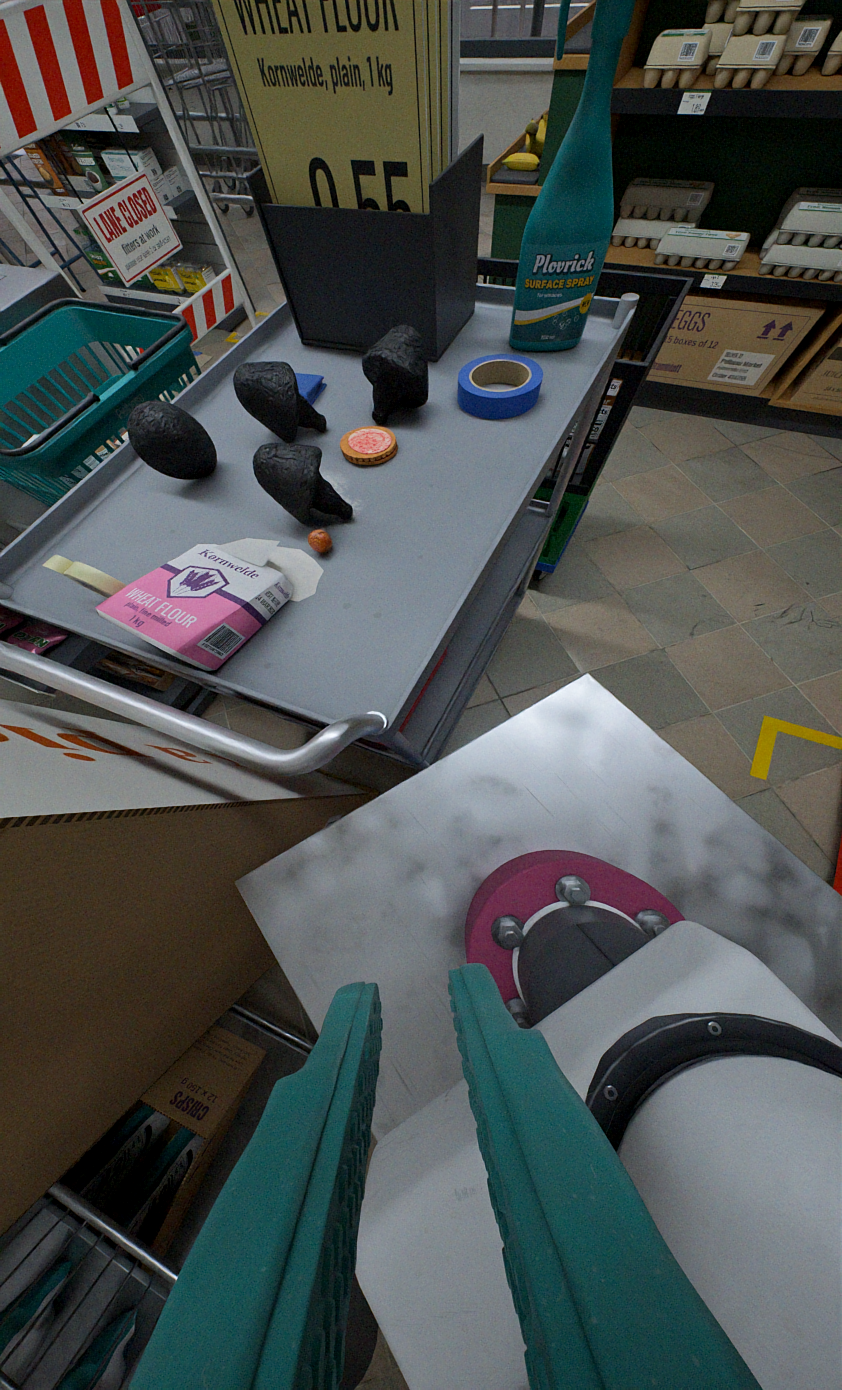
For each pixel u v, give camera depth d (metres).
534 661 1.250
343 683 0.327
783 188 1.144
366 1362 0.723
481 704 1.209
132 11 1.327
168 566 0.328
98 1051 0.350
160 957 0.375
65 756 0.309
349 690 0.324
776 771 1.077
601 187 0.353
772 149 1.091
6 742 0.288
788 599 1.277
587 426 0.623
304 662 0.337
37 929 0.224
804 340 1.421
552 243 0.386
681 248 1.204
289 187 0.387
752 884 0.280
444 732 1.026
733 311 1.287
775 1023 0.110
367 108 0.324
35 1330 0.376
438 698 0.690
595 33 0.285
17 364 0.603
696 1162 0.084
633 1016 0.119
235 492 0.423
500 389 0.460
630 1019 0.119
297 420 0.409
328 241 0.409
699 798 0.304
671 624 1.269
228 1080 0.687
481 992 0.076
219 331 2.117
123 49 1.156
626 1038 0.113
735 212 1.214
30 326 0.603
